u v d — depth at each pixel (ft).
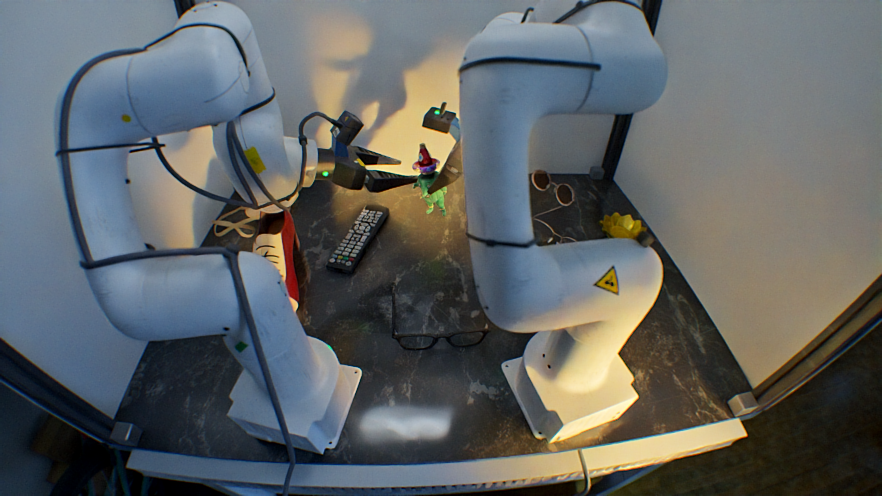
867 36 0.888
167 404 1.533
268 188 1.483
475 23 2.272
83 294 1.365
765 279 1.555
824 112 1.146
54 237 1.214
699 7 1.748
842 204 1.121
